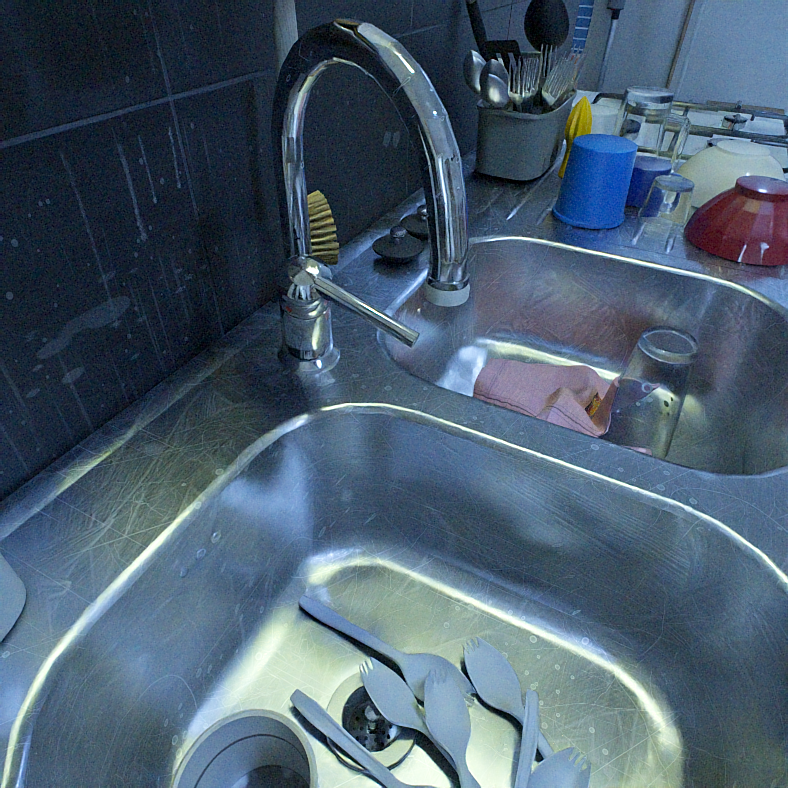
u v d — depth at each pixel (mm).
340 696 431
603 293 712
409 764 400
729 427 644
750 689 363
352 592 502
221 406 457
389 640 469
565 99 888
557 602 482
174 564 368
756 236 671
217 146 457
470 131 970
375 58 279
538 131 821
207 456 414
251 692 434
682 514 385
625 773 398
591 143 721
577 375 717
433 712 412
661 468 413
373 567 521
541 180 895
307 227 427
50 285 364
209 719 417
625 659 456
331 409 458
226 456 414
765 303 611
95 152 364
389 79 278
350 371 496
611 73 3201
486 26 891
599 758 405
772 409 544
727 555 372
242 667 446
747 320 633
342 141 620
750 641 367
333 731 404
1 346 348
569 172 742
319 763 399
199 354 506
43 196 343
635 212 804
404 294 603
